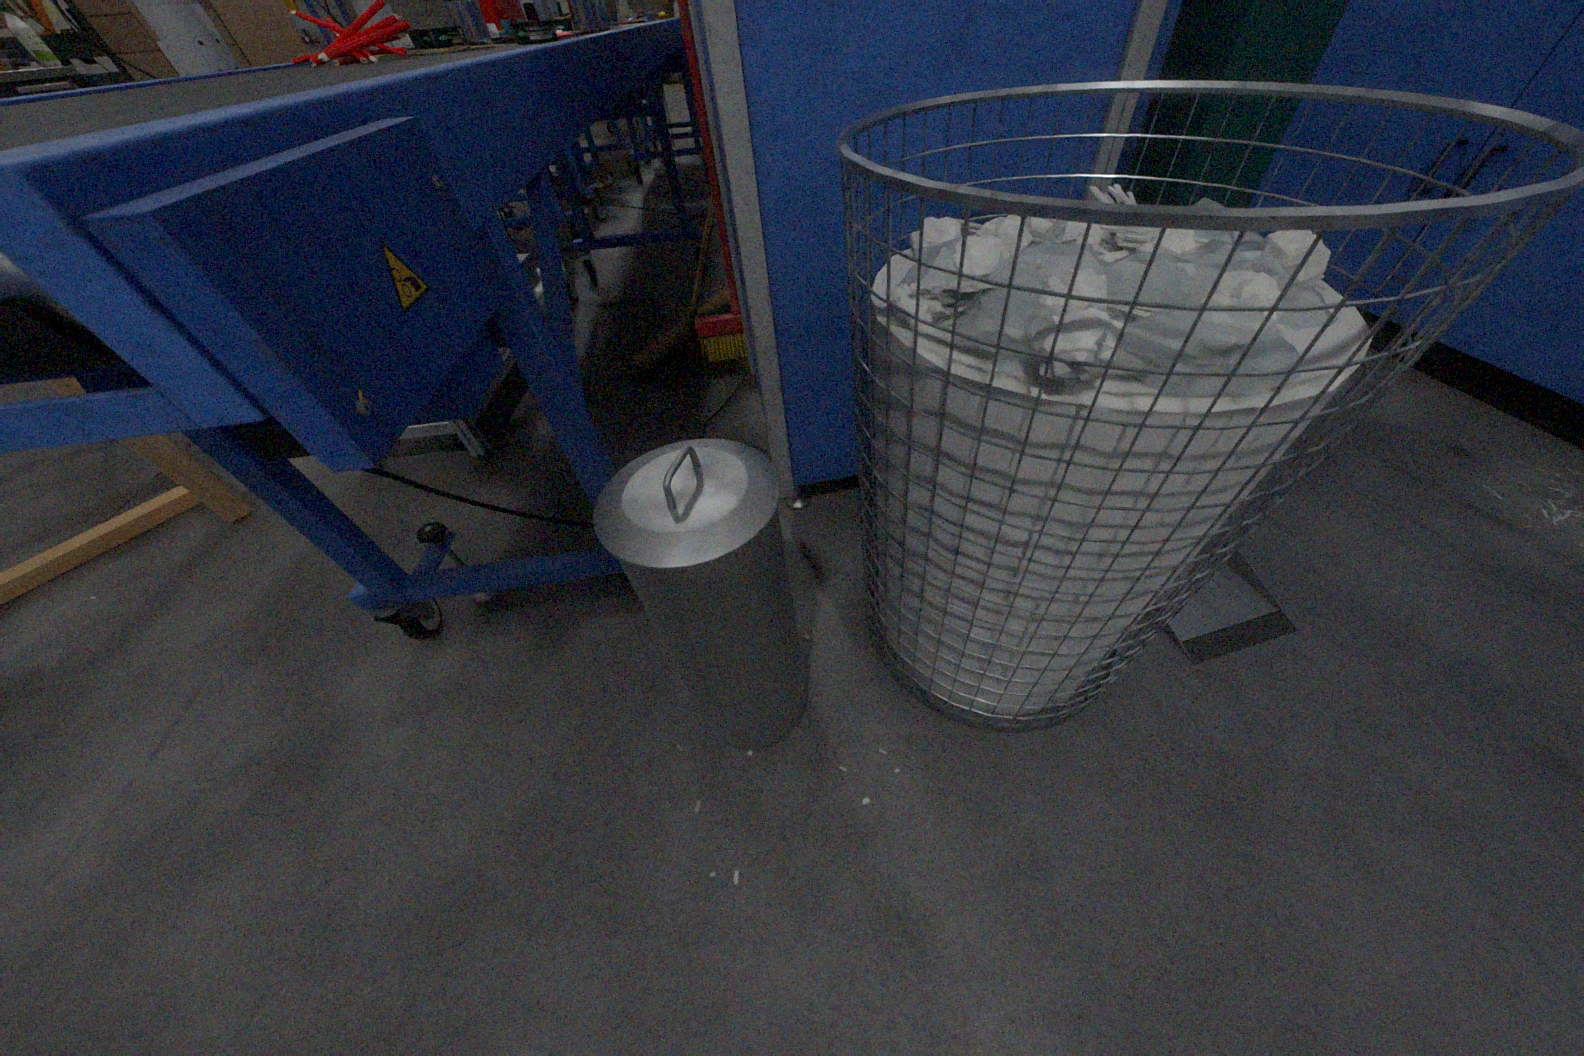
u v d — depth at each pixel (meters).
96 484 1.511
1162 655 0.951
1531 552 1.069
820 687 0.943
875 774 0.832
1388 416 1.412
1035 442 0.453
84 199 0.214
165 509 1.369
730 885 0.738
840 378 1.023
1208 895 0.701
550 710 0.940
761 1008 0.645
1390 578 1.043
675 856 0.767
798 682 0.825
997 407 0.449
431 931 0.718
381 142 0.351
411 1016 0.658
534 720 0.928
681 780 0.842
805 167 0.757
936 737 0.869
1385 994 0.624
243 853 0.801
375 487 1.431
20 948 0.730
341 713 0.958
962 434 0.458
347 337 0.300
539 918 0.722
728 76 0.658
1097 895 0.707
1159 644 0.967
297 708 0.970
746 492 0.543
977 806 0.792
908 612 0.809
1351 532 1.132
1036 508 0.505
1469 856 0.715
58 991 0.694
